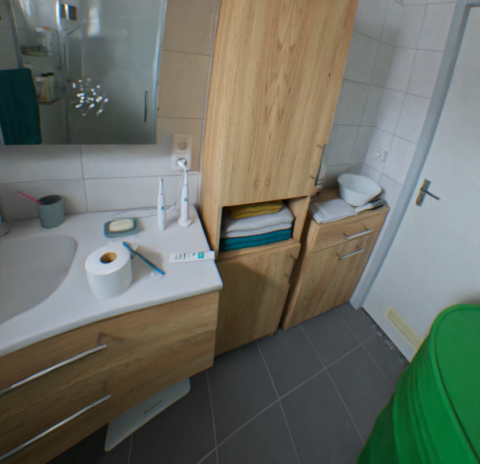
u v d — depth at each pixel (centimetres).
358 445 92.6
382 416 74.5
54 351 51.9
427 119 118.3
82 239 72.5
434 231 117.6
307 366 116.0
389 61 137.6
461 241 105.2
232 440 87.9
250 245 97.4
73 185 79.6
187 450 84.3
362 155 153.6
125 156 86.1
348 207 124.4
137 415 88.4
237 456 84.9
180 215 97.2
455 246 107.4
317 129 87.8
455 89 110.0
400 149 133.0
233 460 84.0
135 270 66.8
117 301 56.6
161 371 72.4
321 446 90.5
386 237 138.1
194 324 72.1
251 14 62.9
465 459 41.8
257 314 110.8
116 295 57.7
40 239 70.6
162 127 89.8
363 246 136.5
